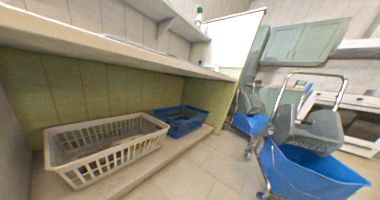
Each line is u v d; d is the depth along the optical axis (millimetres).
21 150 478
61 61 592
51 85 598
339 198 468
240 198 614
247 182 723
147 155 721
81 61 650
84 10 585
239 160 927
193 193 607
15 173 374
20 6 453
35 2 474
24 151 507
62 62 596
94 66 704
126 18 735
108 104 856
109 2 645
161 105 1309
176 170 743
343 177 515
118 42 239
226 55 1088
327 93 1279
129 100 975
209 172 763
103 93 801
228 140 1235
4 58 469
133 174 574
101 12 636
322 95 1305
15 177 367
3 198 282
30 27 155
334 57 1568
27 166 490
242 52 998
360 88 1488
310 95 1367
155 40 946
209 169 789
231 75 1094
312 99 1358
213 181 697
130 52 265
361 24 1400
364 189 794
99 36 213
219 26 1078
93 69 706
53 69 582
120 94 896
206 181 691
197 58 1295
